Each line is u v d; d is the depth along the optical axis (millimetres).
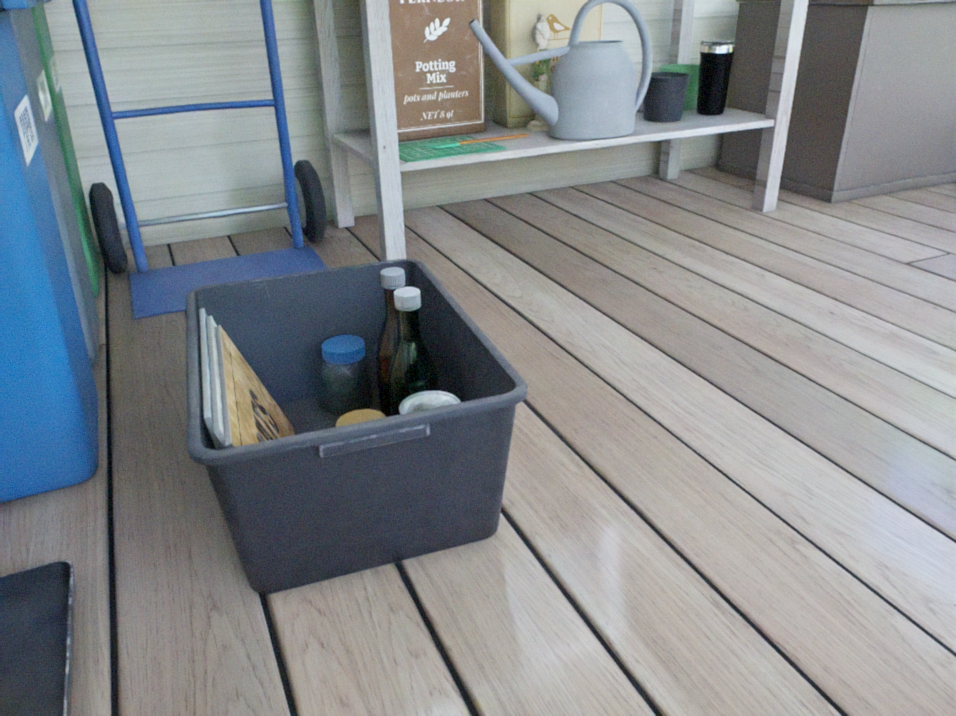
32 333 872
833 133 2029
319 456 712
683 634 736
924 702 662
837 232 1847
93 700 683
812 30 2023
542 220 1993
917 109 2076
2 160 789
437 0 1669
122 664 719
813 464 984
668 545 855
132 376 1249
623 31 2183
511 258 1730
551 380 1204
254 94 1841
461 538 848
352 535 790
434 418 736
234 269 1683
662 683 686
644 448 1025
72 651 722
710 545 849
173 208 1867
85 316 1242
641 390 1169
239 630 753
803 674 694
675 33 2183
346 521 778
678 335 1342
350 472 747
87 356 1129
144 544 872
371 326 1155
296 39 1830
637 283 1579
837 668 696
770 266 1644
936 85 2069
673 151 2321
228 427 755
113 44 1674
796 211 2015
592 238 1847
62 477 963
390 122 1498
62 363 911
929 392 1142
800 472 969
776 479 957
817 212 2002
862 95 1970
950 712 652
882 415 1087
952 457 995
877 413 1093
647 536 865
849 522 879
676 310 1442
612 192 2233
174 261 1772
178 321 1449
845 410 1102
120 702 681
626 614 760
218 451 683
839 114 2000
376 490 770
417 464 771
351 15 1857
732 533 866
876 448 1013
